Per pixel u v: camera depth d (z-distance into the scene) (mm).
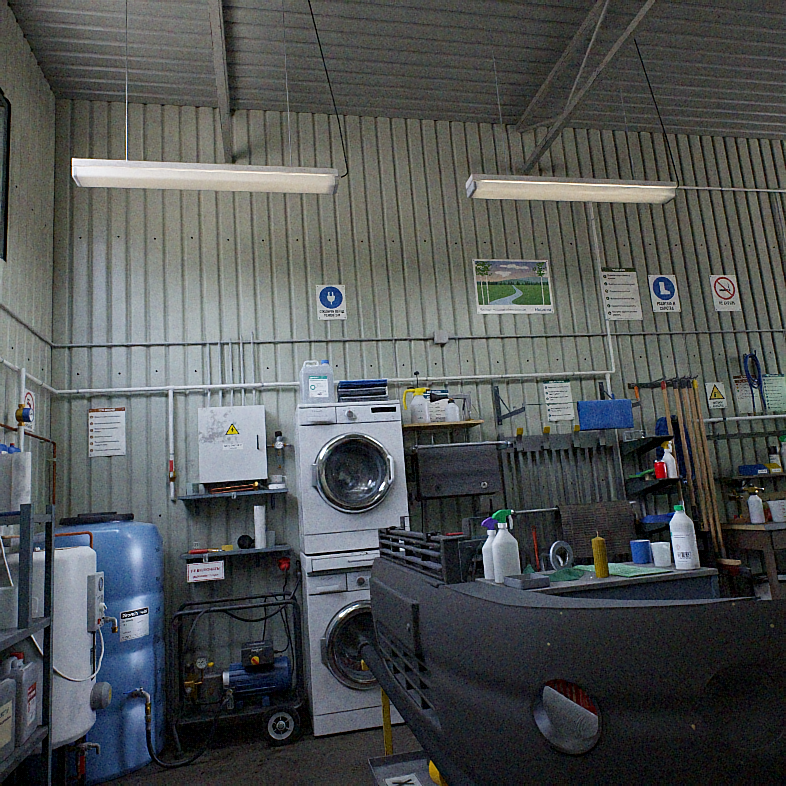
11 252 3248
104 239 4007
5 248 3224
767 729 825
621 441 4441
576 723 1341
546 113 4698
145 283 4017
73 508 3682
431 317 4374
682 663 846
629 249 4819
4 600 2501
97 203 4041
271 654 3336
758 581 4253
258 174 3111
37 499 3476
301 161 4400
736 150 5232
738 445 4696
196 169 3051
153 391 3897
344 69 4052
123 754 2961
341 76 4115
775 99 4749
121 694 3001
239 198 4245
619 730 859
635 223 4873
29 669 2470
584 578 2345
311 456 3494
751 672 835
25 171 3496
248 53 3856
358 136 4517
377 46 3870
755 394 4806
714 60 4248
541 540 4251
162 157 4196
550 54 4063
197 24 3586
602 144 4962
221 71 3385
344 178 4433
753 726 829
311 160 4406
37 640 2499
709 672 839
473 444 3798
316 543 3414
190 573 3522
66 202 4001
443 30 3781
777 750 817
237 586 3789
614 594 2236
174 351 3968
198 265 4102
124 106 4199
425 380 4231
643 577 2258
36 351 3554
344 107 4443
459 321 4413
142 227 4072
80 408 3791
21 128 3483
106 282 3963
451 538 1206
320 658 3308
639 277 4788
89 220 4021
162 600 3350
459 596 1100
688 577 2293
